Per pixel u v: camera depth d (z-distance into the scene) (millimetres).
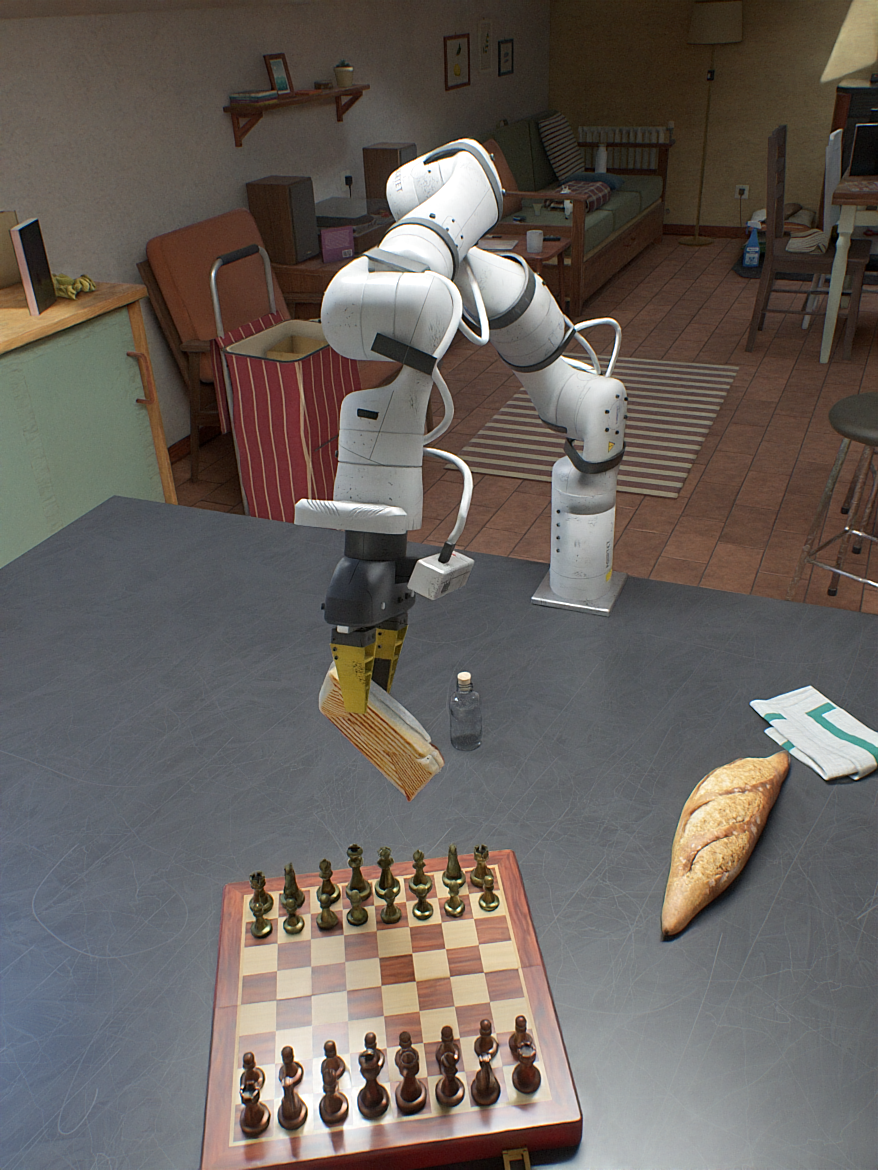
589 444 1380
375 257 845
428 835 1123
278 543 1736
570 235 5372
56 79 3171
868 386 4463
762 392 4452
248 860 1101
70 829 1153
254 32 4020
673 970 960
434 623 1498
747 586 3044
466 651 1432
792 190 6793
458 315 814
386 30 4945
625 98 6935
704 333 5220
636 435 4072
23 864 1110
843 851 1082
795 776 1185
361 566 825
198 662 1433
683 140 6914
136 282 3646
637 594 1548
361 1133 805
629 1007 927
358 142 4884
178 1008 944
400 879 1030
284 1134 807
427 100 5464
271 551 1712
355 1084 840
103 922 1036
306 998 913
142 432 3039
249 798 1186
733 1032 902
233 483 3828
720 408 4309
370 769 1222
